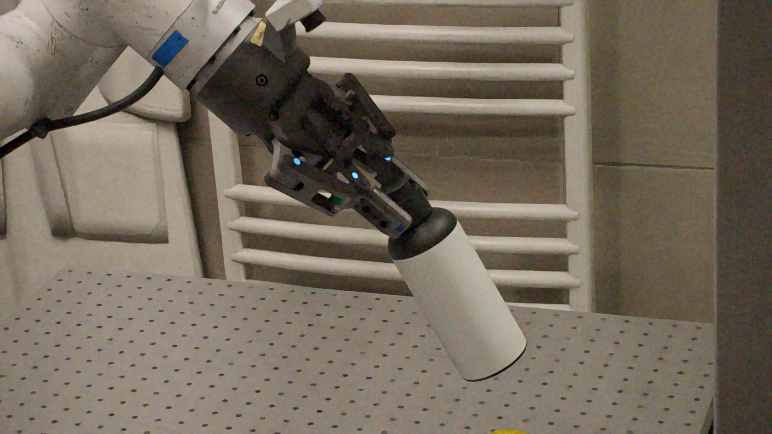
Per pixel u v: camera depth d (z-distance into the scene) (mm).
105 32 1332
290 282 2614
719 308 994
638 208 2412
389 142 1384
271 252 2508
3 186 2614
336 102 1354
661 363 1952
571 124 2304
